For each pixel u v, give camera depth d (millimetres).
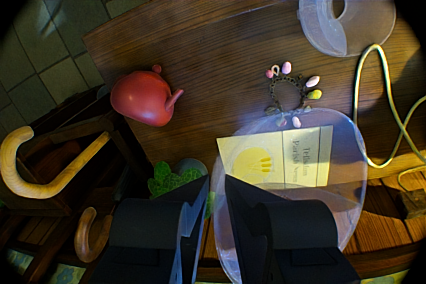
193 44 307
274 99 333
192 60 321
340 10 245
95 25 1011
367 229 341
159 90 294
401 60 260
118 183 545
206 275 355
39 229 653
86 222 360
